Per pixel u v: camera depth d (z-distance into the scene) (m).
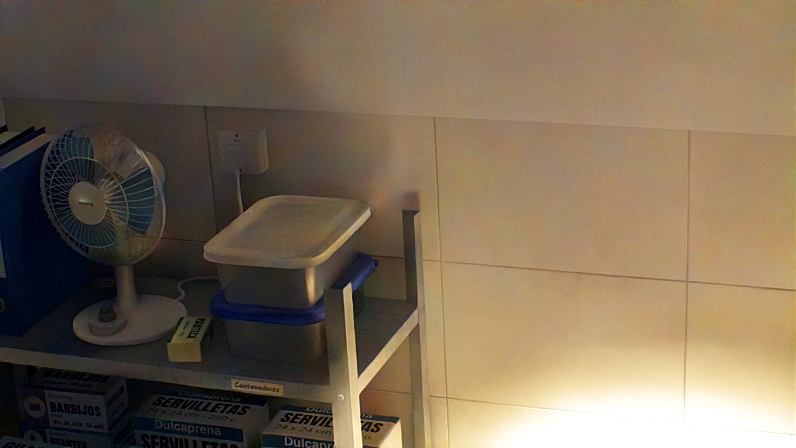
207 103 2.846
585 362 2.775
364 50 2.698
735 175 2.554
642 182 2.616
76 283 2.962
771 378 2.659
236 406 2.970
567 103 2.602
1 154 2.803
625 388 2.765
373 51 2.693
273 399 3.044
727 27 2.460
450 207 2.760
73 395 3.022
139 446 2.979
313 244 2.565
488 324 2.817
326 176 2.825
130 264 2.703
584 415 2.814
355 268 2.731
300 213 2.713
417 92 2.692
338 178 2.818
